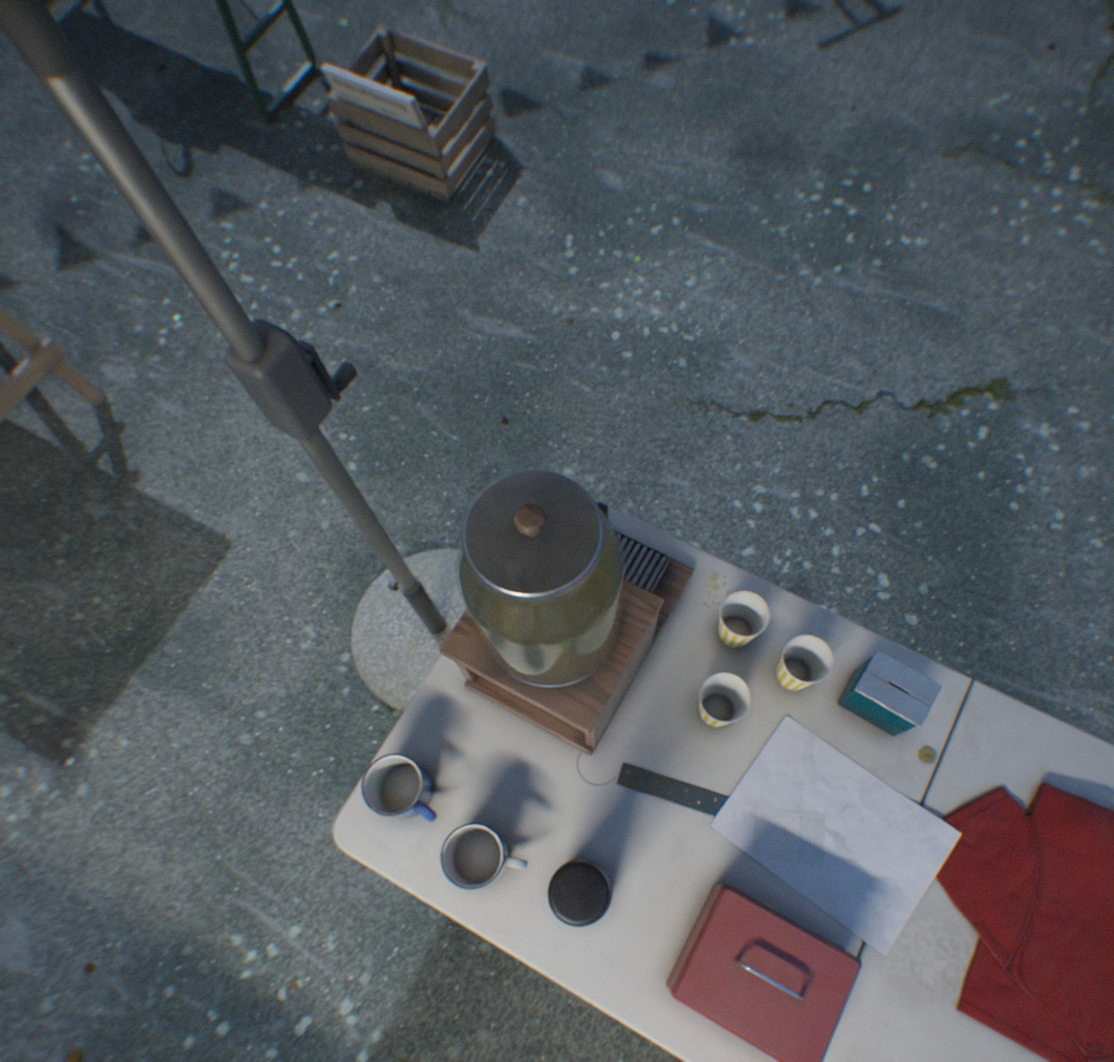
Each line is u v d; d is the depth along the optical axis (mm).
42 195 2427
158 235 692
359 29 2622
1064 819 988
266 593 1966
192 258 722
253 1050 1625
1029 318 2152
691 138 2417
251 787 1806
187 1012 1654
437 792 1053
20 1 523
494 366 2167
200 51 2610
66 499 2076
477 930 994
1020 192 2294
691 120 2441
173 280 2307
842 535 1960
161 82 2570
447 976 1657
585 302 2228
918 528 1958
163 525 2041
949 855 998
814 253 2255
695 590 1135
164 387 2184
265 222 2369
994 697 1067
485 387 2145
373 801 998
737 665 1096
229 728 1854
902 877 994
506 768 1060
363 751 1824
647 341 2176
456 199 2373
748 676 1090
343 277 2290
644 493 2019
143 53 2614
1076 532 1939
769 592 1130
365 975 1664
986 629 1865
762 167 2368
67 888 1748
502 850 947
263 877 1738
